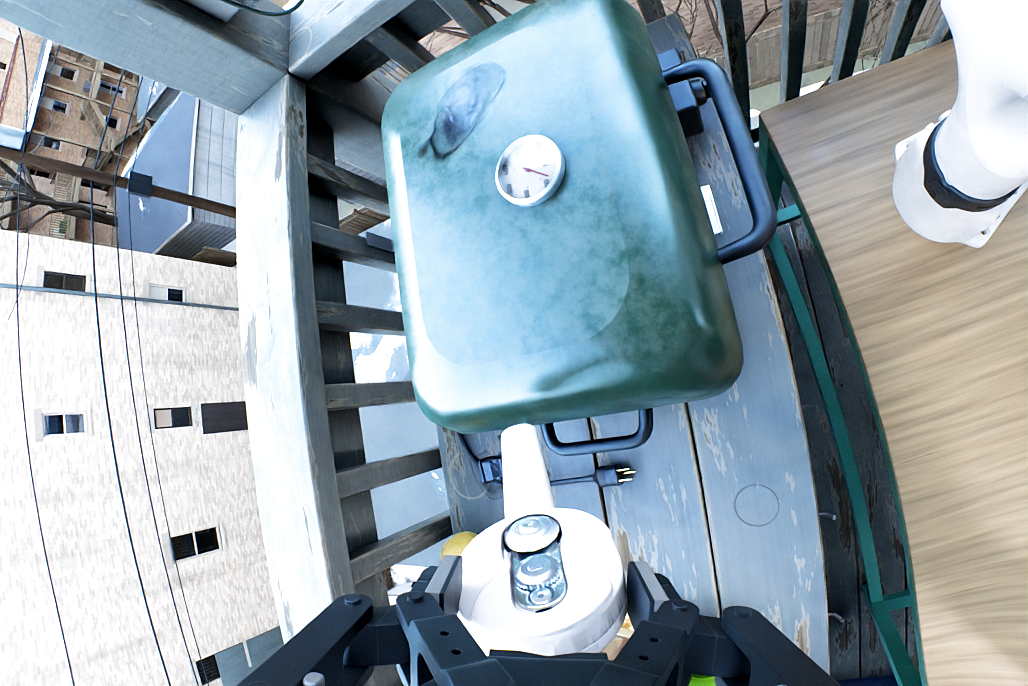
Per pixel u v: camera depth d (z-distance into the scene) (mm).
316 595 502
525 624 144
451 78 393
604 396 332
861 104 540
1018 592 404
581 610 144
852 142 549
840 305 582
